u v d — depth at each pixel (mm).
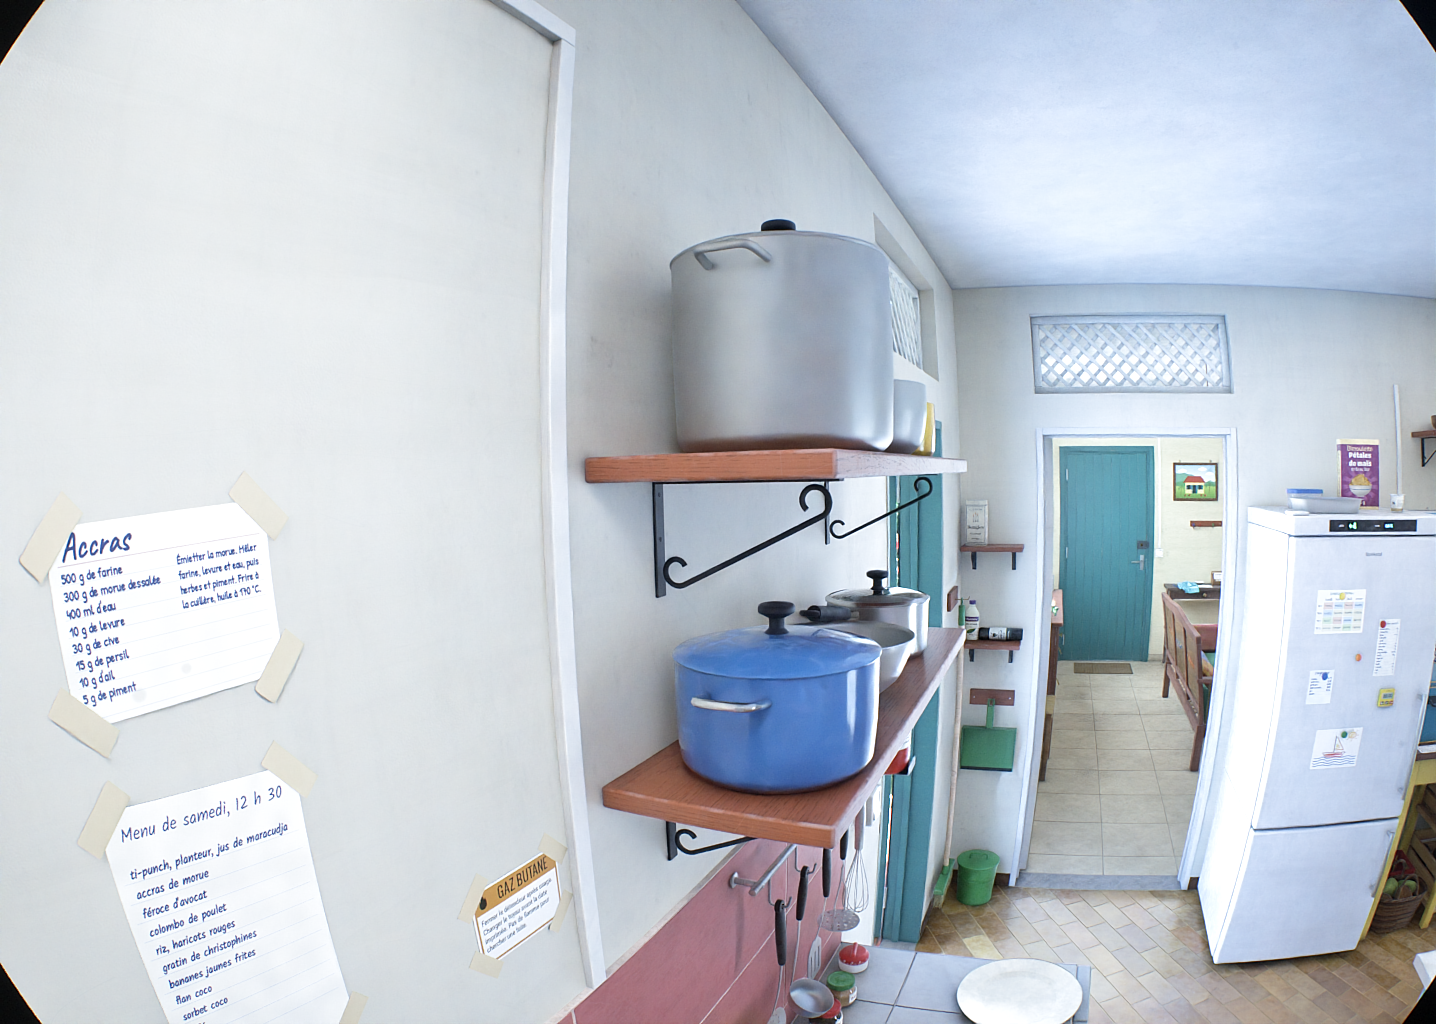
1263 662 2185
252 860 355
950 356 2896
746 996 1027
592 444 707
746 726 671
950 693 2942
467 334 550
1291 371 2417
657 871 808
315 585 425
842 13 1039
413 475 504
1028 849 3162
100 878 256
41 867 223
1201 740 3920
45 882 222
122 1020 237
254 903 350
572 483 679
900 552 2662
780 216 1165
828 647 717
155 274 307
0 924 186
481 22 523
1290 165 1310
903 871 2693
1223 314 2564
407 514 499
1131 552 6680
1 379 225
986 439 3031
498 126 561
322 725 422
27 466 244
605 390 726
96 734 273
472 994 517
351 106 419
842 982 1289
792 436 677
